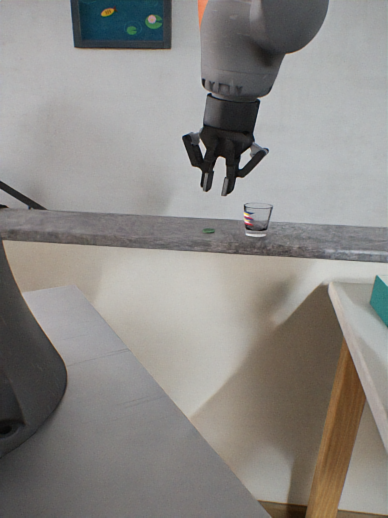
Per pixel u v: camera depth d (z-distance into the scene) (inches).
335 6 57.86
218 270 29.37
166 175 70.43
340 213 69.66
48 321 20.89
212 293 30.19
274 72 22.62
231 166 26.39
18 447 13.13
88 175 72.02
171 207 72.66
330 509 32.36
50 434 13.68
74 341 19.16
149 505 11.31
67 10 61.92
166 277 30.08
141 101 66.00
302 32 19.95
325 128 64.49
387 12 57.45
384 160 65.41
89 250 29.91
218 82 22.53
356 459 35.13
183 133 67.27
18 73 66.42
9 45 64.85
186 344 32.30
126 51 63.28
